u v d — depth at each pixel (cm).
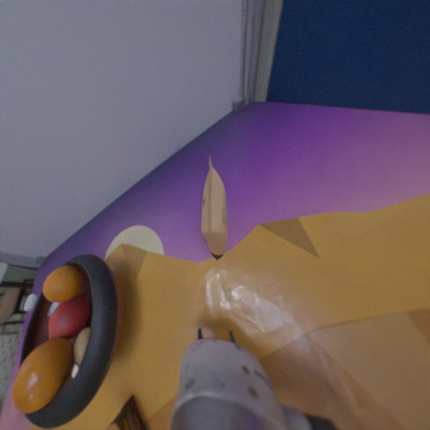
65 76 23.3
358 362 11.4
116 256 34.9
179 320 20.8
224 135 37.1
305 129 25.7
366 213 15.8
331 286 14.5
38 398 13.2
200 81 32.3
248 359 9.3
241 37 28.5
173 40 25.2
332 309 13.7
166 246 29.0
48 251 54.3
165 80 29.6
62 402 13.4
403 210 14.3
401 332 11.0
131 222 38.5
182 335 19.6
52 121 27.1
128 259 32.4
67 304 22.4
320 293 14.7
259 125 32.4
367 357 11.2
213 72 31.8
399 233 13.7
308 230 18.1
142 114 33.0
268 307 16.5
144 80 28.2
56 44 20.4
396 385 9.9
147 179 45.2
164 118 35.7
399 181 15.6
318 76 56.4
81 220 49.8
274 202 22.3
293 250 18.0
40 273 51.5
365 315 12.4
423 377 9.5
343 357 11.9
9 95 22.2
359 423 10.0
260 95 82.8
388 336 11.2
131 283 28.6
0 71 20.0
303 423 6.5
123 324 24.9
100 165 38.2
